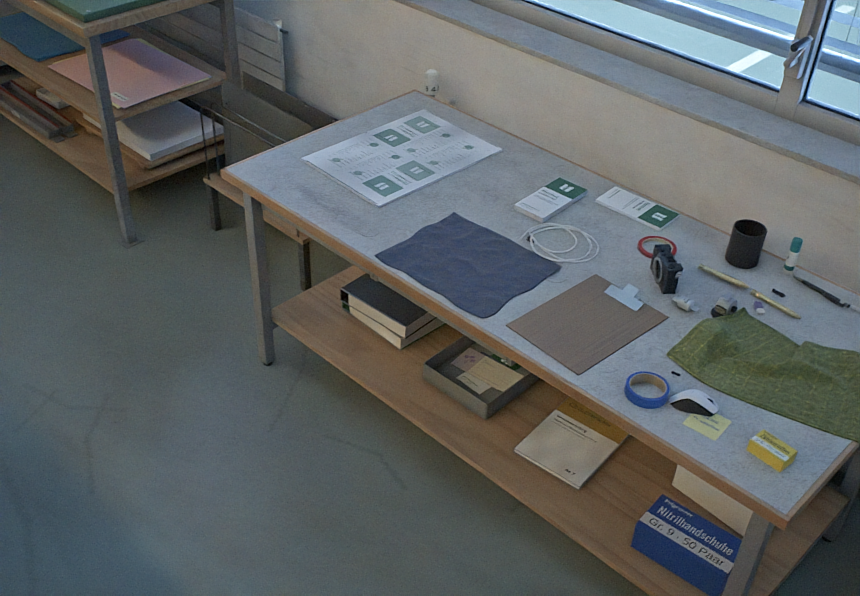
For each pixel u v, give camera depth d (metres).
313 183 2.764
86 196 4.079
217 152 3.717
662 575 2.388
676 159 2.818
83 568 2.597
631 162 2.940
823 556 2.693
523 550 2.683
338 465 2.914
